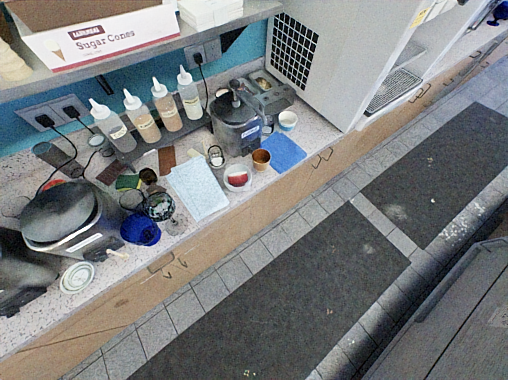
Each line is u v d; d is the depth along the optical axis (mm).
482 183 2027
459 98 2615
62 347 913
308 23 874
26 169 884
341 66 853
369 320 1461
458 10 906
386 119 1514
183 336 1382
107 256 700
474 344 952
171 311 1448
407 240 1740
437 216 1849
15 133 797
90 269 720
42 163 901
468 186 2006
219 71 1122
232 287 1532
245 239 1560
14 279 588
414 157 2156
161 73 947
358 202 1894
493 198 1956
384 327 1446
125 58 568
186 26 648
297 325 1431
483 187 2007
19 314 668
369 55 746
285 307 1479
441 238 1759
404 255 1679
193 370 1305
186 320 1426
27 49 558
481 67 2431
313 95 1056
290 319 1446
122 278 726
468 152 2206
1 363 698
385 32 675
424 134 2316
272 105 1148
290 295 1517
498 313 1002
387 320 1466
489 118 2452
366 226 1785
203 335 1388
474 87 2719
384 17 658
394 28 652
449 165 2120
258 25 1066
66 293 675
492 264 1371
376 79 770
